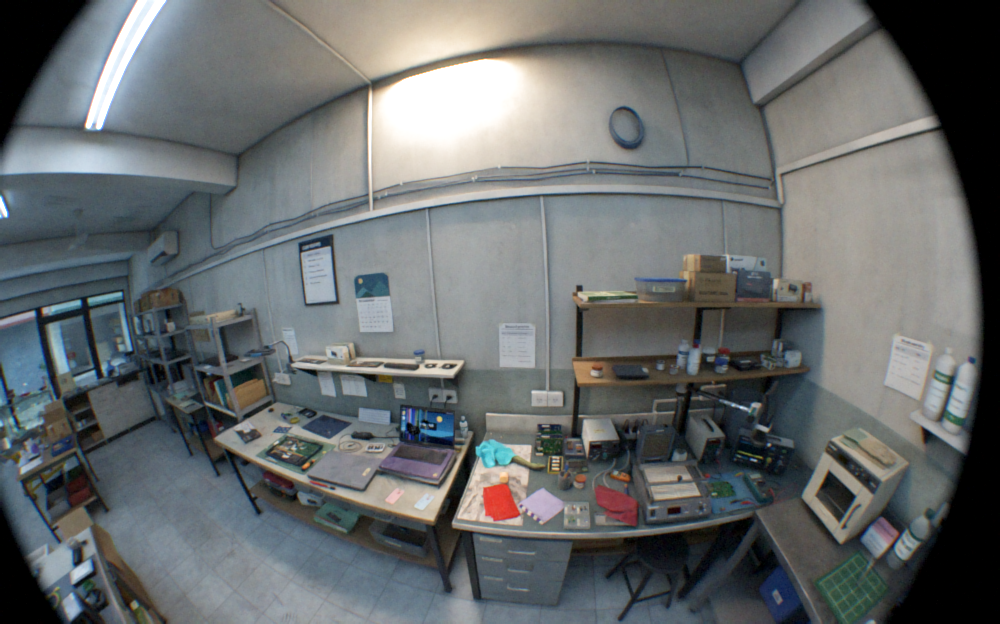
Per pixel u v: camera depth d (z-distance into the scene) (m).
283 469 1.206
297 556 1.274
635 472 0.992
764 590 0.501
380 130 1.352
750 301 0.847
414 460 1.271
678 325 1.225
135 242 2.056
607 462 1.172
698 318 1.123
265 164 1.589
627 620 0.822
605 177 1.161
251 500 1.532
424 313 1.535
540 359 1.440
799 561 0.317
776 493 0.642
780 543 0.420
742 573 0.784
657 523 0.761
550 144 1.184
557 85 1.090
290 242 1.663
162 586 0.610
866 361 0.430
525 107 1.160
